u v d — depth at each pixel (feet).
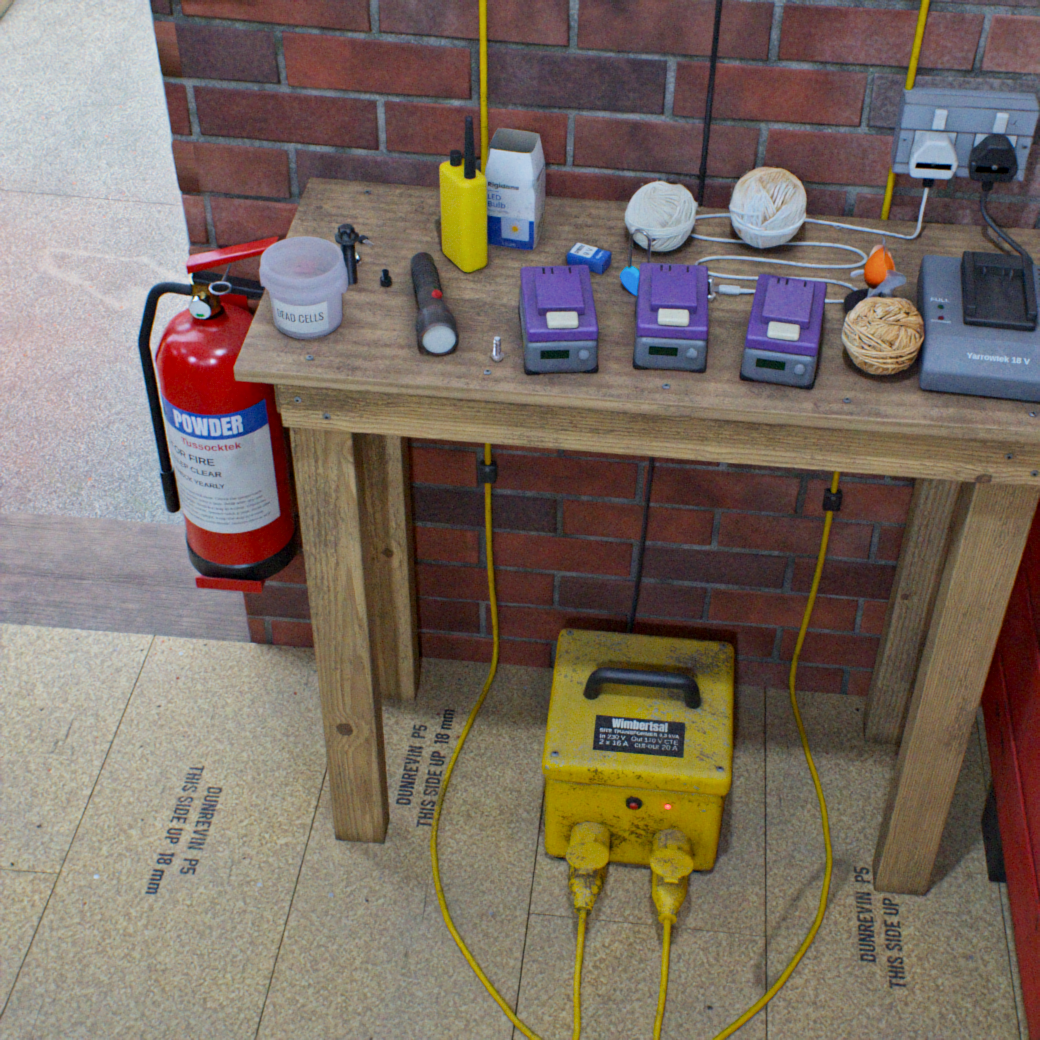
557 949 7.058
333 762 7.067
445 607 8.039
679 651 7.390
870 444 5.548
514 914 7.180
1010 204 6.296
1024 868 6.671
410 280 5.923
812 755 7.901
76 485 9.198
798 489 7.340
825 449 5.579
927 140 5.906
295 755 7.798
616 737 7.001
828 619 7.861
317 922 7.122
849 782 7.787
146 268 10.803
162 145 11.988
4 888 7.216
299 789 7.650
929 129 5.955
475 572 7.852
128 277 10.719
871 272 5.720
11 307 10.426
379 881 7.285
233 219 6.628
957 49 5.892
